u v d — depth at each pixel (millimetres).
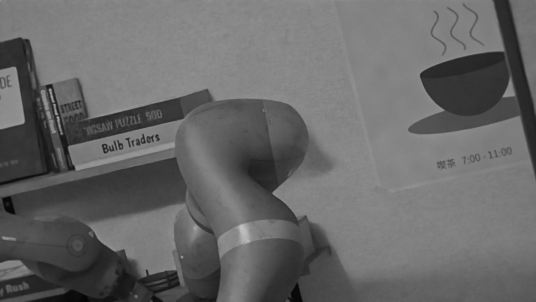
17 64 3138
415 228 2995
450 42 2921
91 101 3150
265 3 3015
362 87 2982
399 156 2982
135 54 3108
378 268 3028
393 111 2972
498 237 2951
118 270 2837
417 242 2998
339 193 3028
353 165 3012
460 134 2942
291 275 2264
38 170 3099
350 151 3009
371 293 3040
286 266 2250
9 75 3142
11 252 2728
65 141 3025
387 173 2993
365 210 3018
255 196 2290
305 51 3006
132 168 3146
